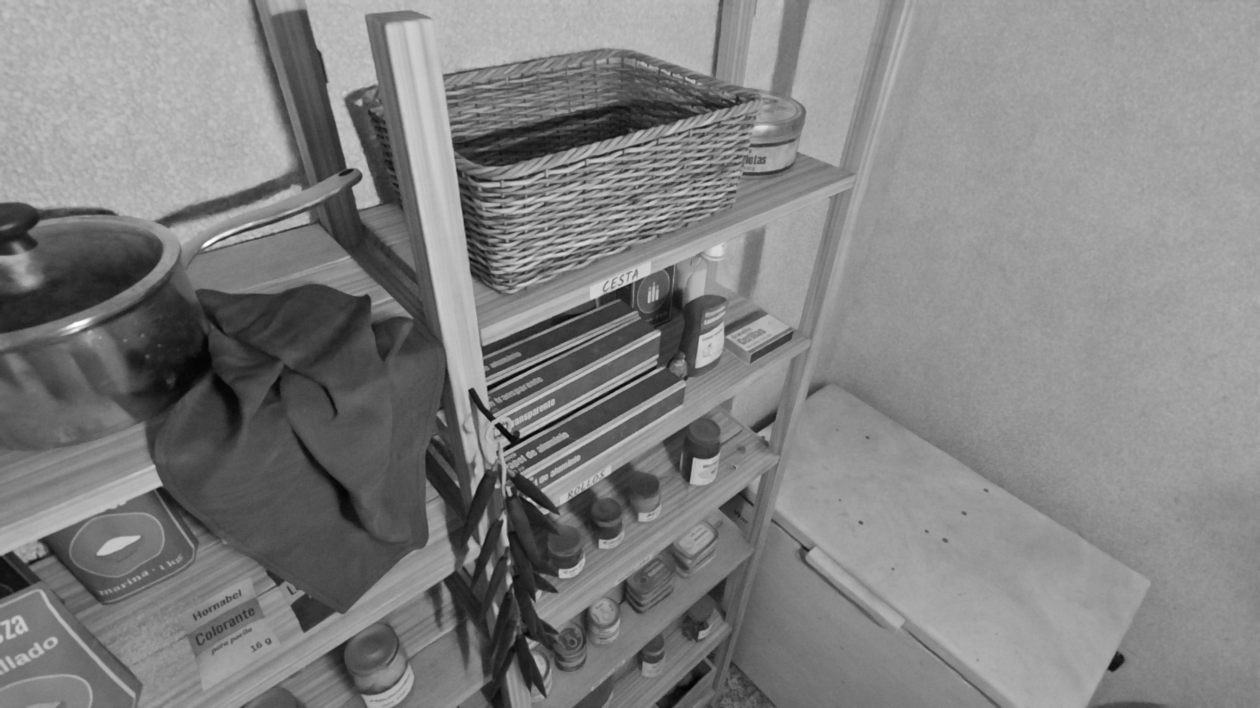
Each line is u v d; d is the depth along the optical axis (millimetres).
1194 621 1549
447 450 865
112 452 453
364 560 634
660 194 688
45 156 561
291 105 632
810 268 1656
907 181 1662
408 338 568
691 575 1423
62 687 527
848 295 1912
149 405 473
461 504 822
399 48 414
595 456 860
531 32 809
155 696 606
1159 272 1327
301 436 496
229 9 596
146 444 460
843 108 1382
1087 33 1263
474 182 542
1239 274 1232
